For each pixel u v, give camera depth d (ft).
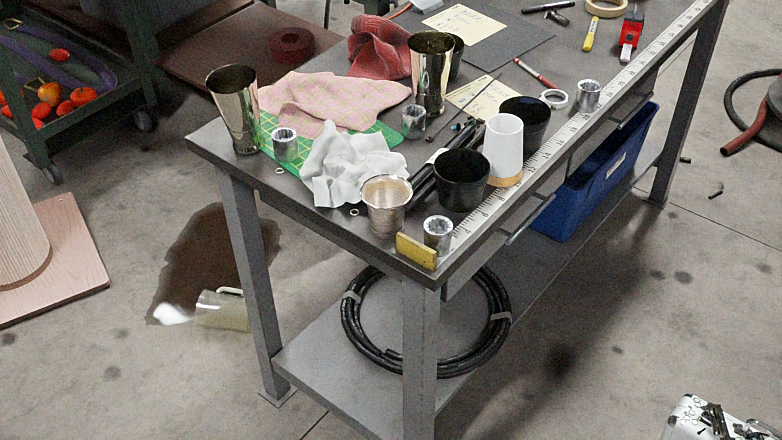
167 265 7.886
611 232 8.164
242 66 4.376
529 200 4.861
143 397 6.703
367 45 5.250
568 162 5.224
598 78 5.143
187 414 6.571
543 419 6.492
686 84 7.439
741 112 9.760
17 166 9.128
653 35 5.557
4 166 6.913
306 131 4.702
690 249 7.961
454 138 4.576
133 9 9.070
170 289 7.640
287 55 9.318
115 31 10.057
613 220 8.301
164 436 6.415
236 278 7.739
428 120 4.809
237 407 6.618
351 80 5.062
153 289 7.642
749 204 8.465
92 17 10.352
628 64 5.261
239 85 4.464
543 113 4.528
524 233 7.232
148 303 7.507
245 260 5.423
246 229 5.222
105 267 7.875
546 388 6.722
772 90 9.484
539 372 6.848
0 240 7.132
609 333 7.162
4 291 7.500
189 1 10.245
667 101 9.960
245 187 5.018
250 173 4.444
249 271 5.485
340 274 7.763
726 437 4.920
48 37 9.936
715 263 7.808
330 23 11.594
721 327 7.196
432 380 4.873
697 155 9.119
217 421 6.517
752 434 4.934
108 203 8.612
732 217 8.313
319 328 6.420
